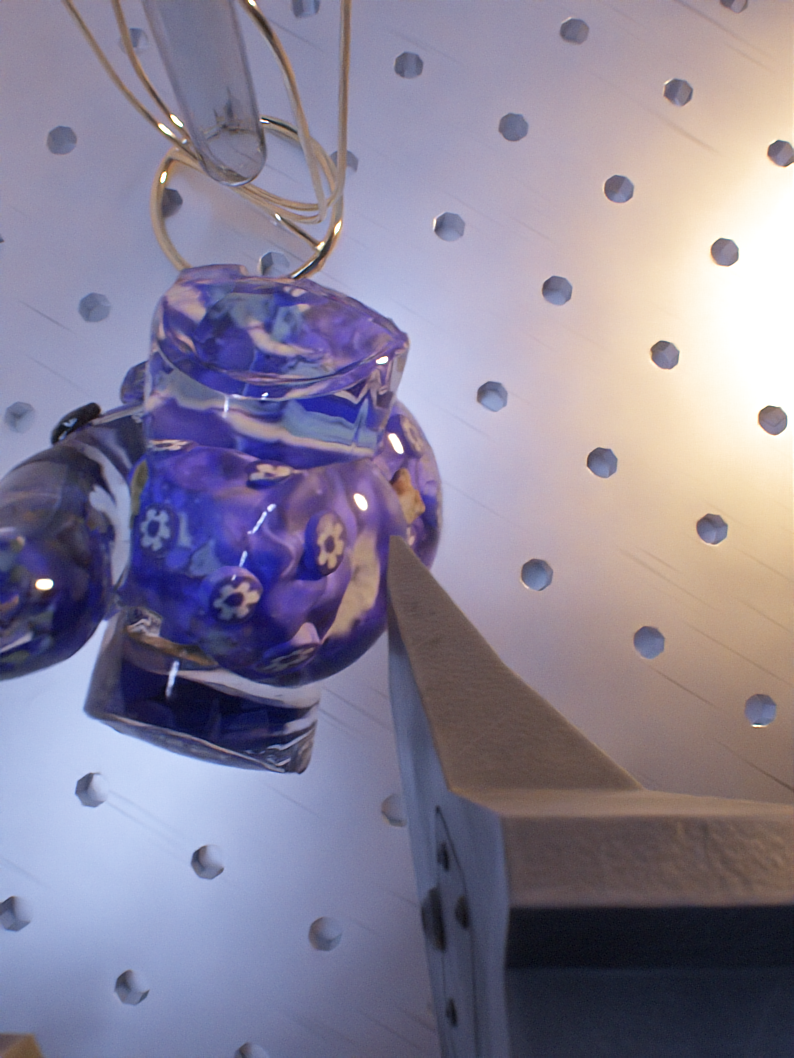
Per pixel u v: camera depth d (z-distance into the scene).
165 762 0.327
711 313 0.357
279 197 0.333
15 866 0.320
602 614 0.341
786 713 0.340
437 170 0.358
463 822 0.066
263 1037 0.318
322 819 0.327
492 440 0.347
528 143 0.361
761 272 0.360
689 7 0.372
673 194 0.362
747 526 0.347
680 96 0.377
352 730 0.331
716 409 0.352
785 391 0.354
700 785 0.335
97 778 0.337
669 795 0.067
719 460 0.350
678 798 0.064
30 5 0.358
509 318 0.353
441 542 0.341
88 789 0.336
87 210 0.350
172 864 0.323
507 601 0.340
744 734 0.338
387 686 0.334
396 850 0.327
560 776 0.075
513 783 0.074
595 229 0.359
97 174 0.351
